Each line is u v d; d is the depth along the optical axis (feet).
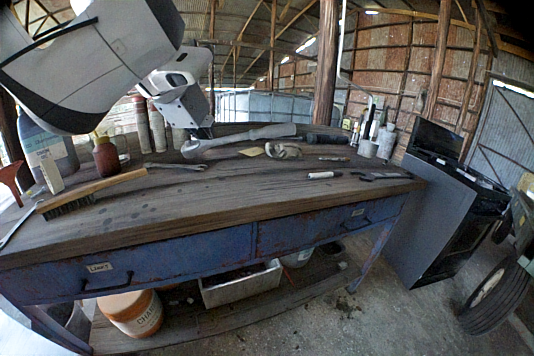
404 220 3.838
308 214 1.560
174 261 1.318
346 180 1.607
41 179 1.427
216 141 1.190
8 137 1.340
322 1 2.205
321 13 2.390
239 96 4.370
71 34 0.213
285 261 3.432
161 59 0.422
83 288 1.032
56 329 1.299
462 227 2.359
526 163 4.483
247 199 1.202
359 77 16.697
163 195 1.218
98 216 0.982
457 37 5.620
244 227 1.378
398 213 2.366
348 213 1.794
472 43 4.788
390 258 4.313
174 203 1.132
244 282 2.616
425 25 7.409
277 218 1.453
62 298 1.087
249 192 1.286
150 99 1.797
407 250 3.708
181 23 0.365
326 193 1.340
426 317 2.943
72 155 1.623
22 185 1.792
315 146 2.784
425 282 3.452
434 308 3.085
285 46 24.177
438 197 2.803
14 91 0.194
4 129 1.233
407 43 9.703
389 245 4.379
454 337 2.377
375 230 5.005
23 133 1.061
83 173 1.683
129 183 1.398
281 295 2.968
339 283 3.162
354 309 3.346
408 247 3.680
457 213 2.360
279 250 1.699
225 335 2.938
